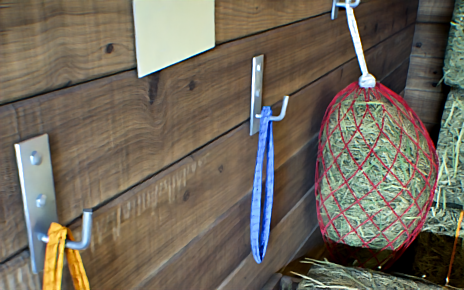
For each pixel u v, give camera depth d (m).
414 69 2.656
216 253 1.029
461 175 1.786
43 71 0.553
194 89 0.834
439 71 2.622
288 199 1.365
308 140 1.418
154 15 0.696
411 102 2.716
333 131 1.376
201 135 0.883
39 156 0.557
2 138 0.524
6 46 0.508
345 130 1.351
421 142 1.385
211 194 0.960
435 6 2.530
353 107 1.374
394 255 1.498
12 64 0.518
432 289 1.151
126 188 0.723
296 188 1.407
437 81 2.640
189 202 0.891
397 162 1.343
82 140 0.627
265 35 1.038
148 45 0.697
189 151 0.858
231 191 1.036
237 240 1.111
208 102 0.883
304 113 1.343
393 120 1.354
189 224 0.906
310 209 1.573
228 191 1.023
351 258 1.494
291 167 1.336
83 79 0.610
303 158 1.411
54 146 0.588
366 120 1.350
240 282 1.177
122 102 0.680
